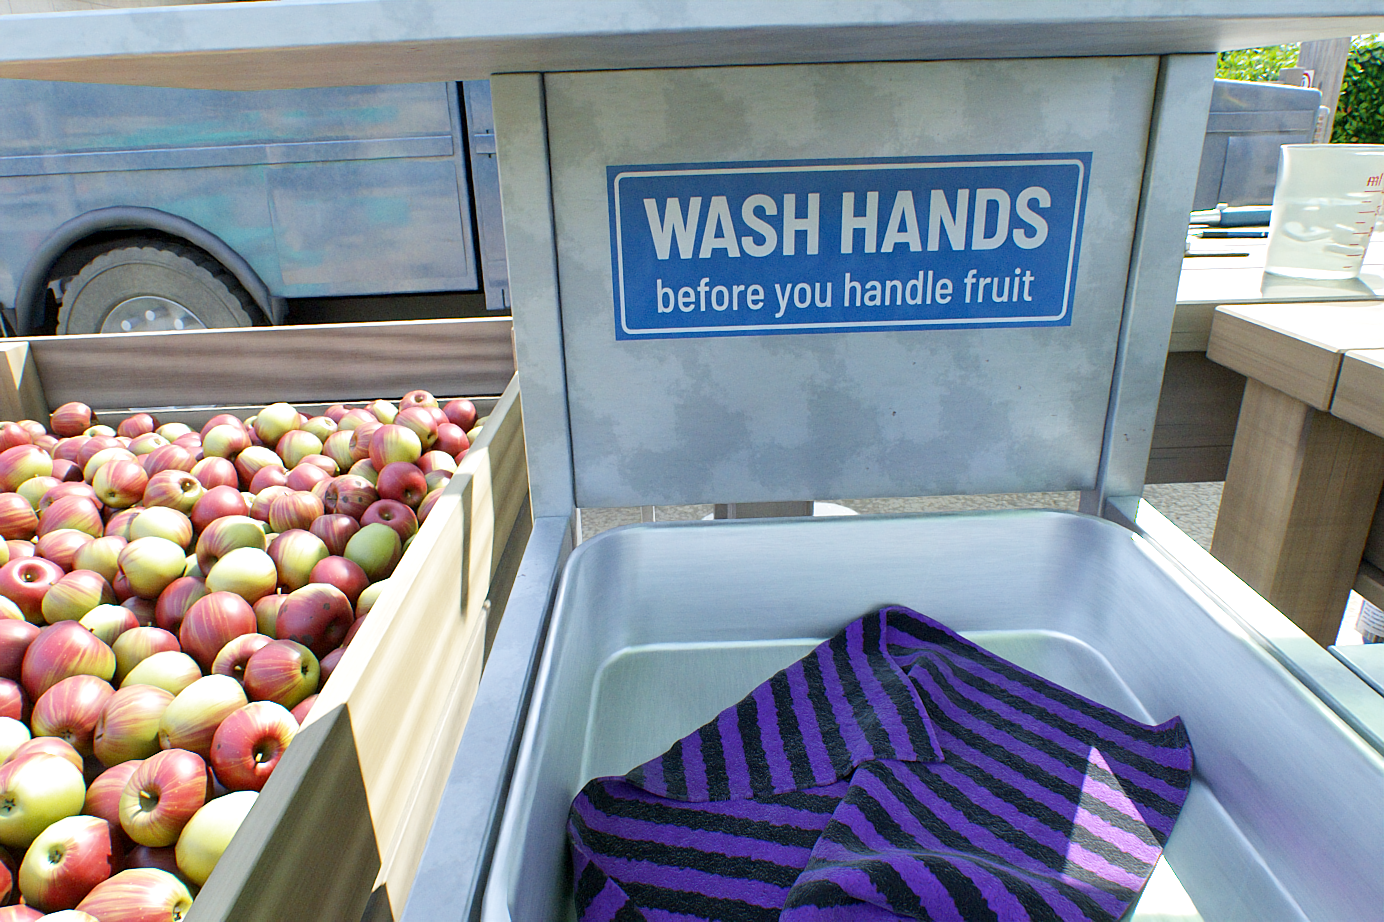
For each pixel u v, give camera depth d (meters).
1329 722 0.346
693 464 0.550
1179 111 0.469
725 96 0.471
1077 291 0.513
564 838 0.395
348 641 0.754
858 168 0.485
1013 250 0.503
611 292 0.509
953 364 0.528
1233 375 0.805
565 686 0.414
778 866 0.395
